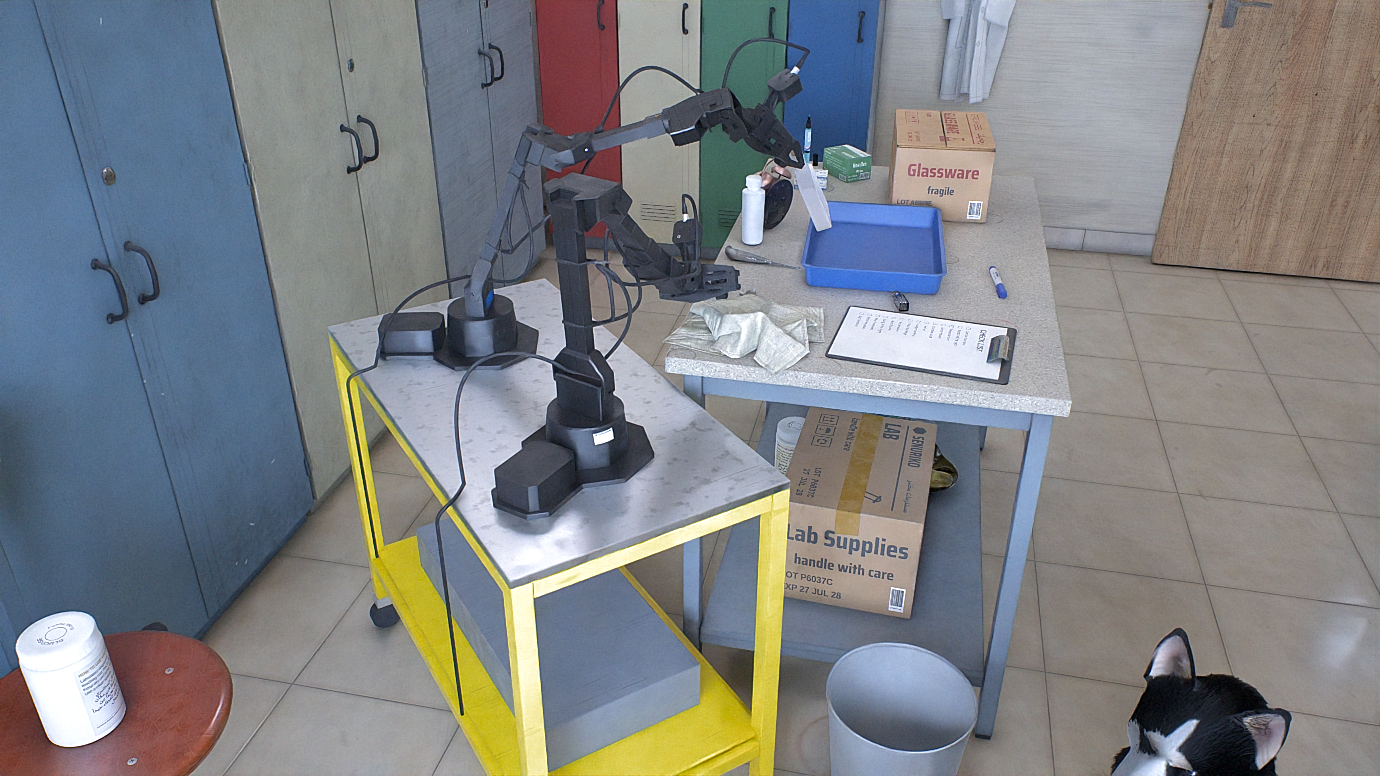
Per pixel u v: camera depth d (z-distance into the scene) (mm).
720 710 2006
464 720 2001
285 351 2650
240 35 2336
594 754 1915
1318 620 2562
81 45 1912
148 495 2209
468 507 1625
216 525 2443
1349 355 3736
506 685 1979
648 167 4292
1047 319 2082
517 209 4046
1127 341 3821
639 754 1915
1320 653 2466
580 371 1665
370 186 2950
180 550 2329
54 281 1909
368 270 2990
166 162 2153
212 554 2441
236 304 2423
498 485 1611
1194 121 4129
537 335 2108
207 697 1546
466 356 2029
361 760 2180
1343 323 3954
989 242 2428
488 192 3757
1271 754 1375
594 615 2081
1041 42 4212
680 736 1951
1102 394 3491
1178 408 3416
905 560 2214
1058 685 2370
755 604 2322
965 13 4132
